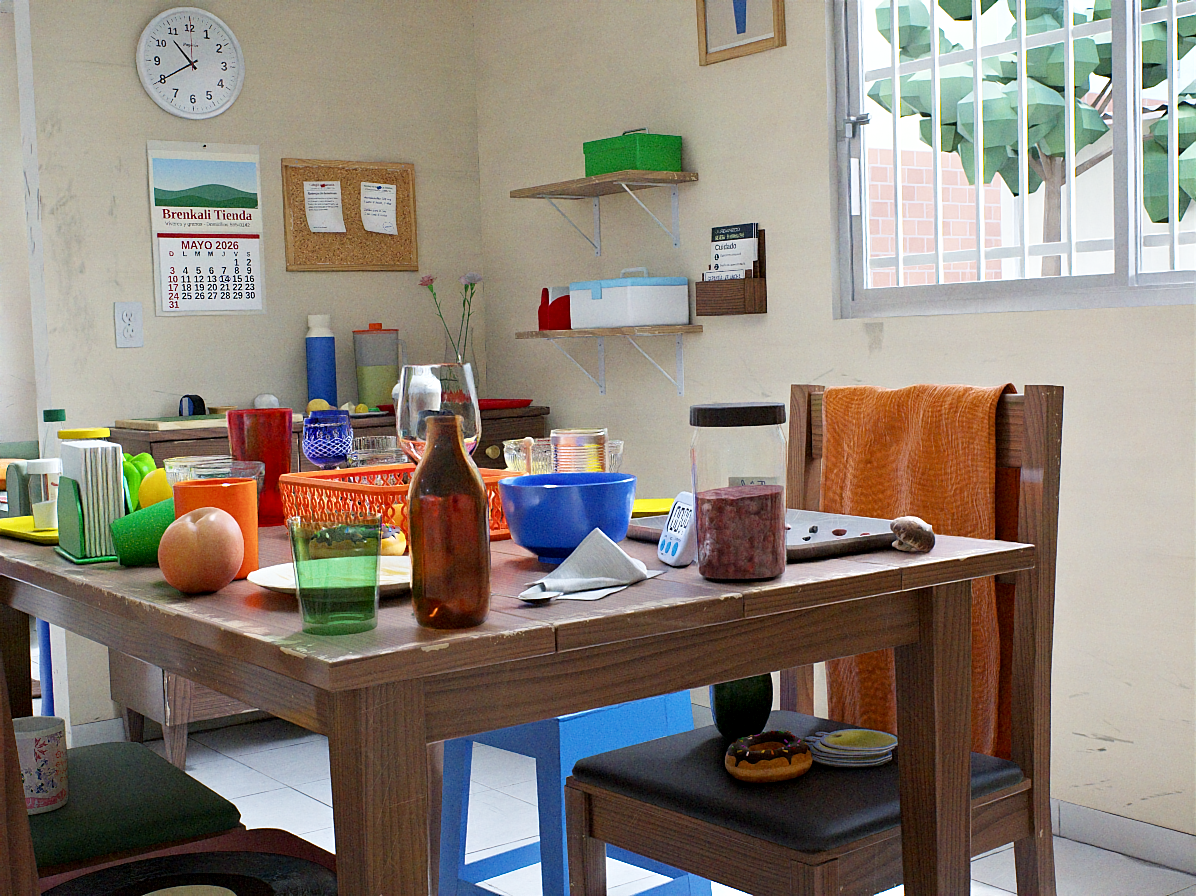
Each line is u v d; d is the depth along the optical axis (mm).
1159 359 2722
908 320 3184
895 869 1694
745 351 3591
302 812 3272
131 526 1640
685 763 1863
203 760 3715
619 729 2237
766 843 1651
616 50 3904
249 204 4037
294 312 4130
